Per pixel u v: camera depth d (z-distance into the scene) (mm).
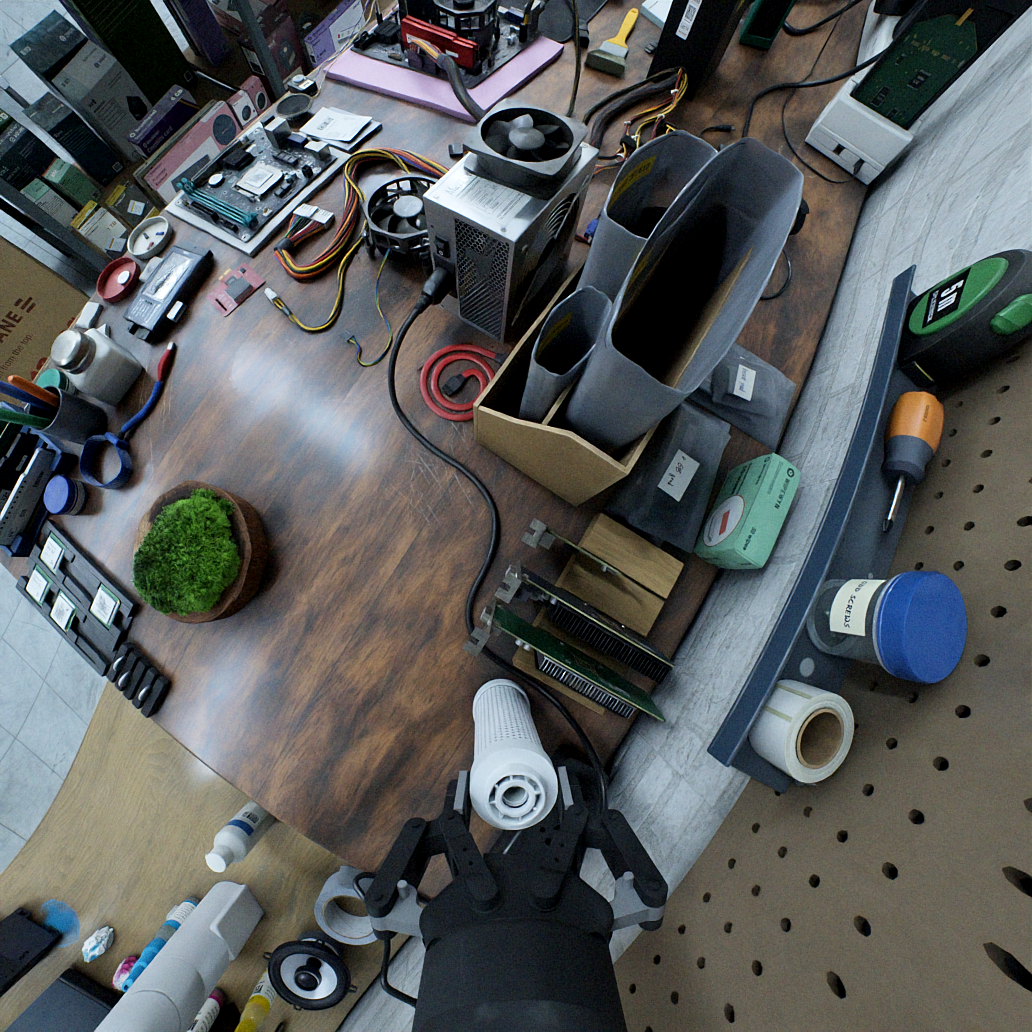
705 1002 142
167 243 419
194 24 1217
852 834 139
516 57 463
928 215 338
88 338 331
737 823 203
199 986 364
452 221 287
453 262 337
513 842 345
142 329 407
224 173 419
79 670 1221
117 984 467
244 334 412
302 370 411
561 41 483
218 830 520
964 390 195
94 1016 459
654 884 147
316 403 408
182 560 324
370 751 378
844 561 201
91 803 508
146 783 520
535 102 466
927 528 188
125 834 507
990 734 114
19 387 284
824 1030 110
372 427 408
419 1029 91
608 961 113
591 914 139
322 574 392
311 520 397
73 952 483
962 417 189
